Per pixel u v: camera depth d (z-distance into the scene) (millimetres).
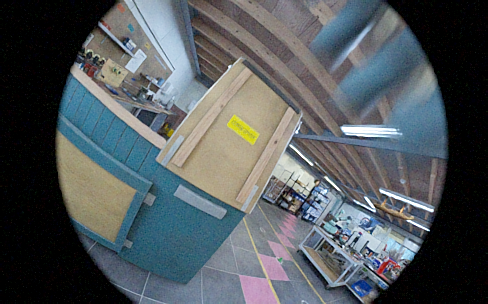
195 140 725
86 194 489
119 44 1066
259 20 1340
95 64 813
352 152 2855
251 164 874
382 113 1327
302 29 1306
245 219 2862
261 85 946
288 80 2144
